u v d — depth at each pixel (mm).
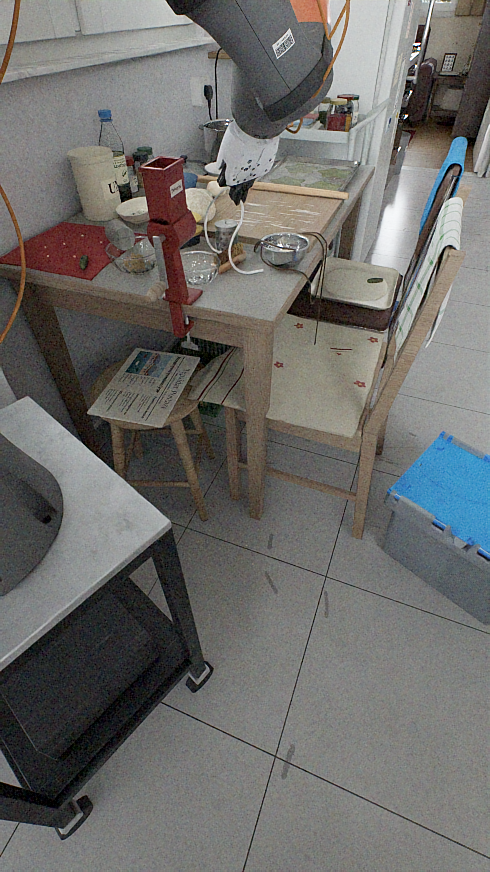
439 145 4700
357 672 1071
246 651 1106
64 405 1397
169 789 915
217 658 1095
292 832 868
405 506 1081
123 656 801
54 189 1142
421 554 1168
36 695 757
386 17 1684
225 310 835
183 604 717
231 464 1302
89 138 1208
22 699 753
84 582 498
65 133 1128
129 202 1177
